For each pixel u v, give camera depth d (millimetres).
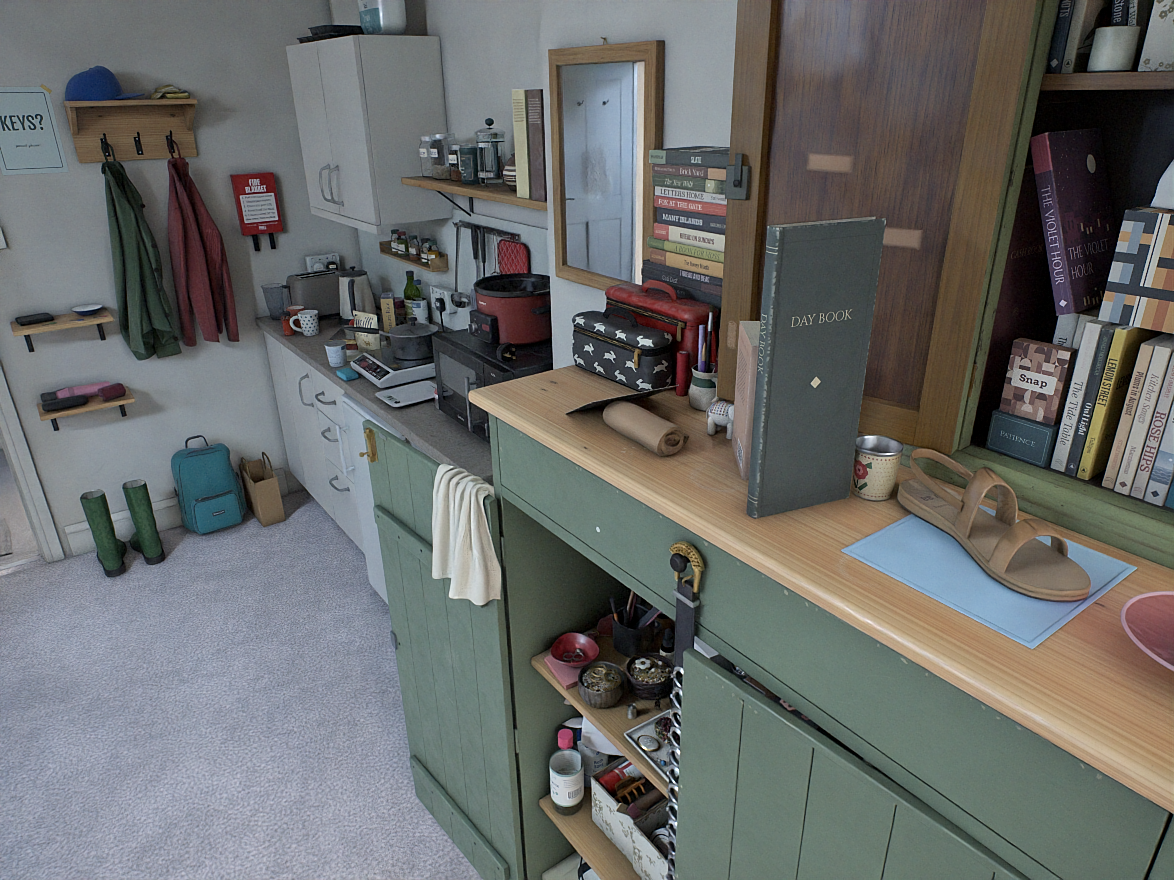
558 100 1747
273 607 3073
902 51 870
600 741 1647
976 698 671
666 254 1369
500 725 1591
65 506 3375
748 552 856
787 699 903
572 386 1331
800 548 855
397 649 1943
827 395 884
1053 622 729
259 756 2383
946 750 738
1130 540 832
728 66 1371
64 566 3366
